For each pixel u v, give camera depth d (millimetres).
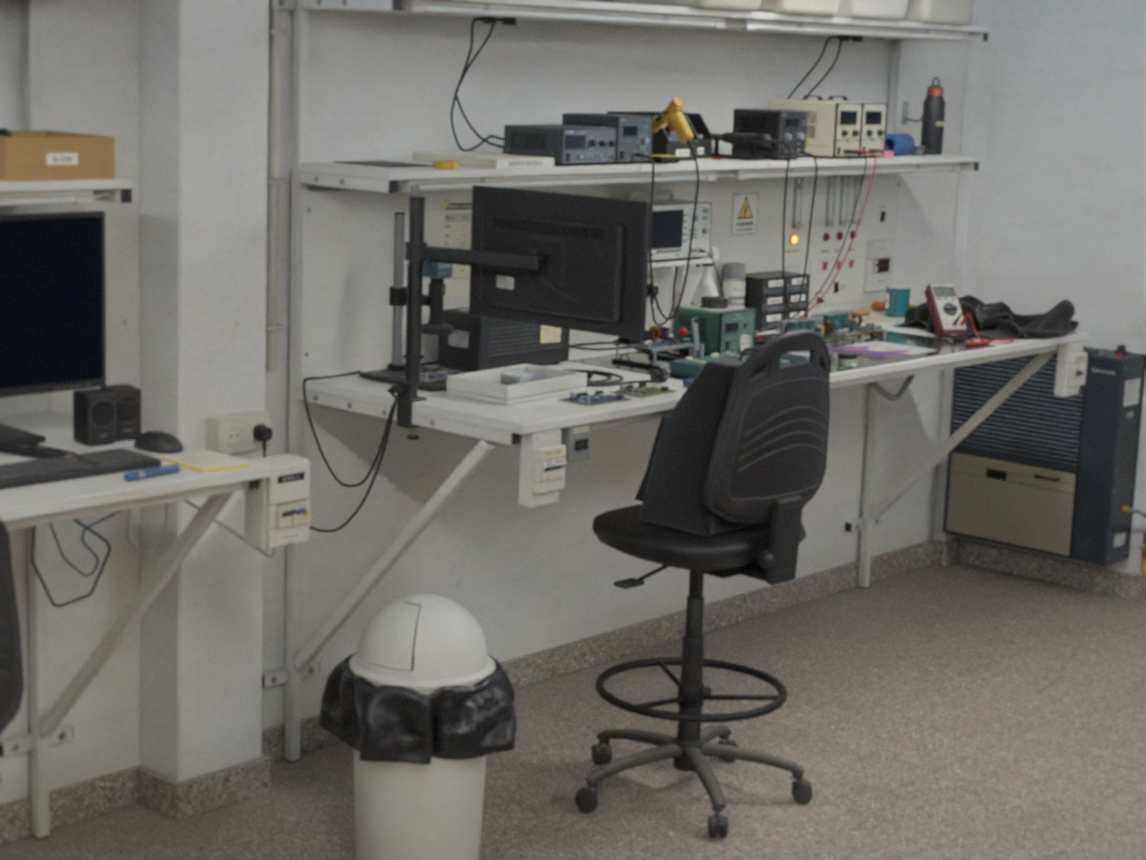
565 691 5806
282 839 4659
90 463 3836
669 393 4965
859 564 7052
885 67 6759
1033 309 7171
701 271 6076
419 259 4657
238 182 4618
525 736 5415
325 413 5122
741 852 4686
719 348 5503
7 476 3682
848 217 6606
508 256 4549
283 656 5137
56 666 4623
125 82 4531
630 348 5686
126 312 4624
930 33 6316
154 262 4590
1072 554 6985
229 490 3946
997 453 7135
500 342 5158
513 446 5664
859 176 6619
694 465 4716
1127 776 5285
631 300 4467
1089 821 4960
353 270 5034
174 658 4704
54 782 4666
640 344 5392
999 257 7237
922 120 6557
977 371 7152
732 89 6164
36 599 4501
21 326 4096
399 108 5157
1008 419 7101
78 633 4655
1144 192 6847
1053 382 6962
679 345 5395
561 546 5881
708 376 4718
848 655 6260
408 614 4350
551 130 5149
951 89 7083
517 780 5089
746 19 5620
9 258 4053
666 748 4976
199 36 4478
